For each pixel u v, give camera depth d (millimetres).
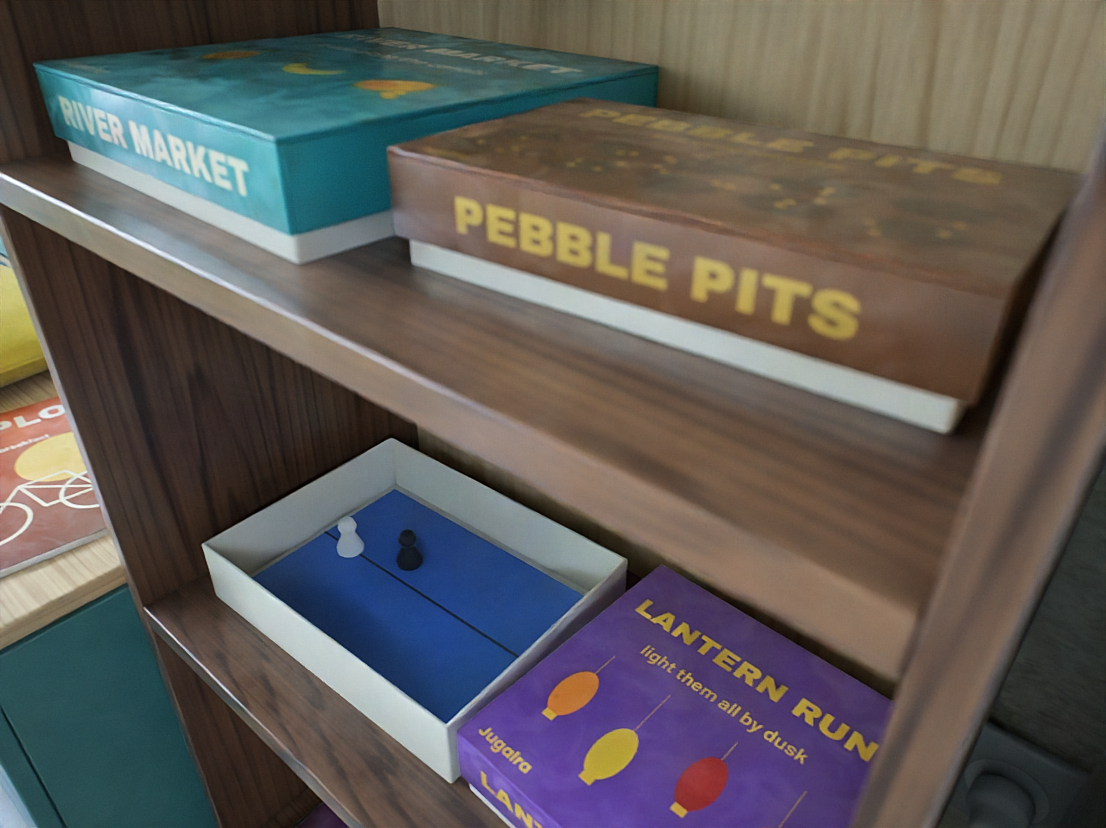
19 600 634
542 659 546
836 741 468
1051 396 133
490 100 366
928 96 384
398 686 553
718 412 235
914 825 190
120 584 674
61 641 649
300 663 584
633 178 273
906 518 195
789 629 581
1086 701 470
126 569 612
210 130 327
